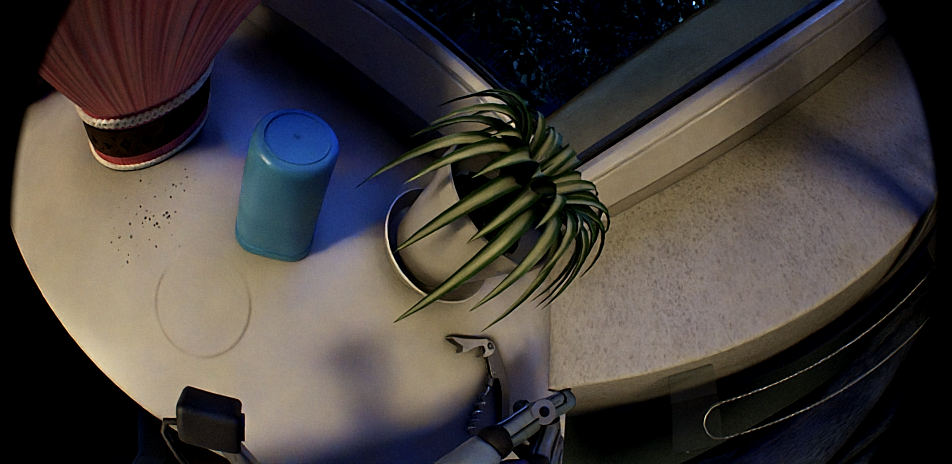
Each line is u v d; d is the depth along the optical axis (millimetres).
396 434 156
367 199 243
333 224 206
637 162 280
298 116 115
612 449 572
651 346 229
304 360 142
